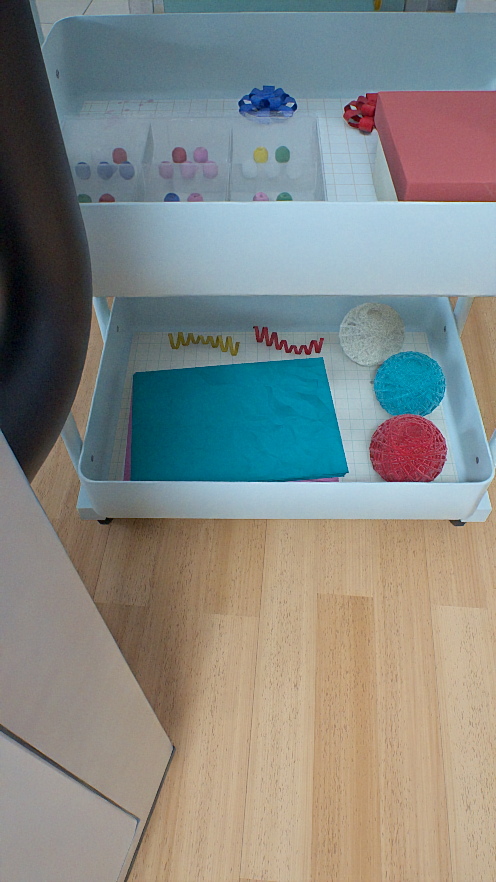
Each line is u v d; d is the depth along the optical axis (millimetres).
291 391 759
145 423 734
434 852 572
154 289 428
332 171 524
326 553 757
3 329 219
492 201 401
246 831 585
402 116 440
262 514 671
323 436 717
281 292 429
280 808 596
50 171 184
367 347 761
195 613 714
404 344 834
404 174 396
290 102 567
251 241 396
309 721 643
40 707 240
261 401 750
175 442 717
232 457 704
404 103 451
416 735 634
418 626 701
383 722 642
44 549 211
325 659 681
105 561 754
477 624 702
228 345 833
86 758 308
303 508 660
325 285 423
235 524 782
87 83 602
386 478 685
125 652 688
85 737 299
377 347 761
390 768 616
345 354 825
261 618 710
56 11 1793
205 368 784
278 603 720
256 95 561
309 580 736
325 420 731
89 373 936
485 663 676
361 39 567
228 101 601
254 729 640
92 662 283
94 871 374
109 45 574
